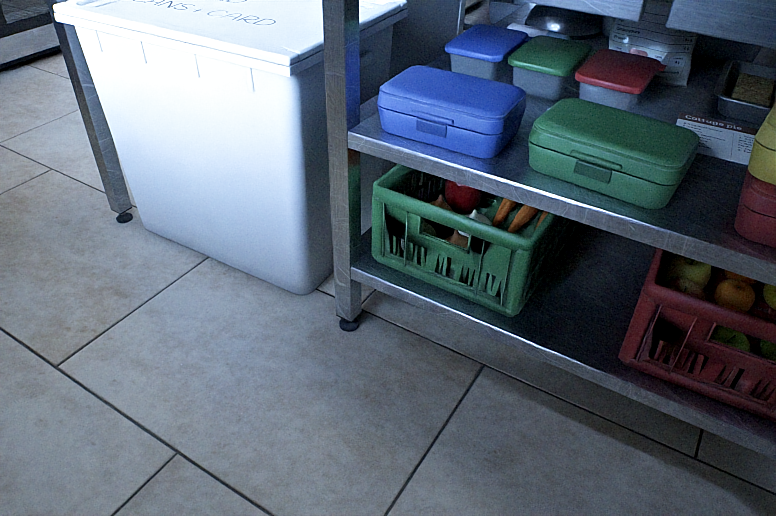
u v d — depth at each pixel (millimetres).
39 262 1398
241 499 936
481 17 1820
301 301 1305
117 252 1433
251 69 1000
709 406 870
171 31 1031
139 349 1185
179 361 1162
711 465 996
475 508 930
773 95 1082
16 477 956
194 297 1310
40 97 2159
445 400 1098
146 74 1151
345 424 1052
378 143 923
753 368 816
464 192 1185
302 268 1264
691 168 868
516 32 1149
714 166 874
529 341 972
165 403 1081
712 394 868
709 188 824
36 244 1454
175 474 968
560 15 1319
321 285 1348
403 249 1111
